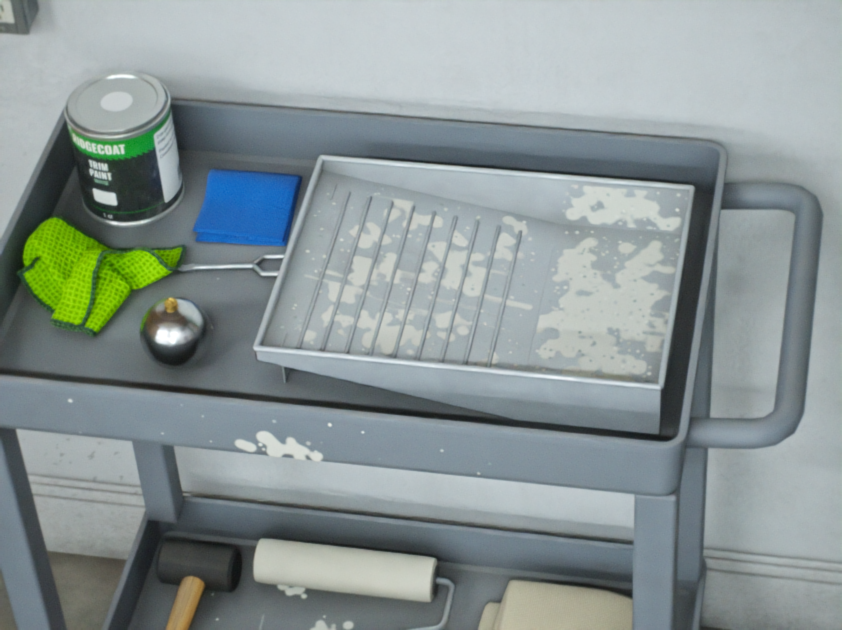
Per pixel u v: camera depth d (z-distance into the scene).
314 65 2.426
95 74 2.495
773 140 2.376
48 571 2.370
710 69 2.329
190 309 2.175
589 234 2.315
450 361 2.176
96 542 3.048
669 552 2.117
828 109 2.334
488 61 2.377
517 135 2.349
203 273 2.309
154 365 2.216
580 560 2.795
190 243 2.343
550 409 2.116
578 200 2.303
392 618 2.788
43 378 2.212
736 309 2.551
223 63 2.449
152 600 2.831
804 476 2.715
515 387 2.105
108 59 2.476
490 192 2.319
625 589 2.799
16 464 2.244
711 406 2.664
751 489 2.749
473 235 2.300
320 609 2.805
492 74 2.388
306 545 2.811
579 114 2.402
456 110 2.431
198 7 2.402
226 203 2.376
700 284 2.252
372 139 2.391
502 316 2.226
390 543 2.843
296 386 2.184
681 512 2.644
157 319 2.167
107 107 2.315
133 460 2.937
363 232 2.285
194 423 2.117
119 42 2.457
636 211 2.298
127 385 2.198
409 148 2.389
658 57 2.331
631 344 2.197
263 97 2.471
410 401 2.161
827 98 2.325
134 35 2.446
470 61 2.382
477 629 2.768
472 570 2.835
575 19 2.318
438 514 2.893
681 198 2.276
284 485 2.913
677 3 2.280
